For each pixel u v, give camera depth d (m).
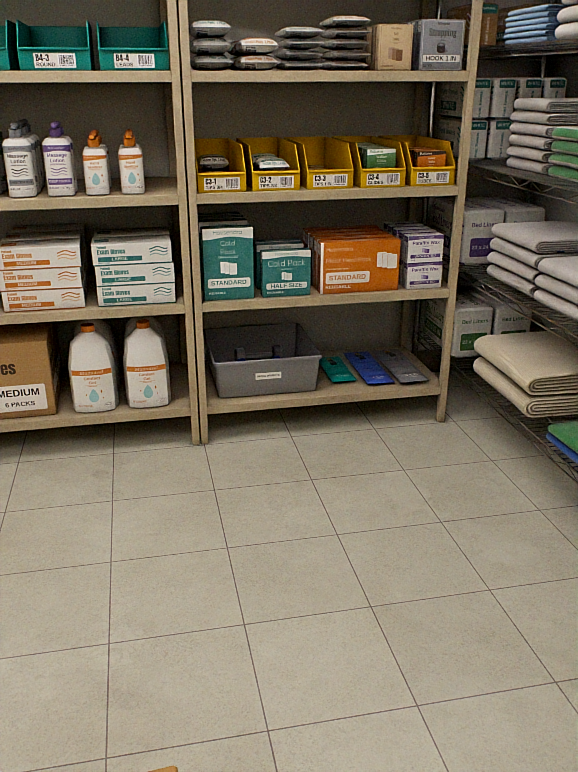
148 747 1.381
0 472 2.343
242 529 2.046
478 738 1.399
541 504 2.163
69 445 2.514
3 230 2.572
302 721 1.436
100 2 2.366
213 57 2.109
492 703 1.477
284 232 2.776
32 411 2.390
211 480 2.294
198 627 1.682
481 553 1.941
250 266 2.340
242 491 2.233
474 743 1.388
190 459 2.421
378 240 2.398
